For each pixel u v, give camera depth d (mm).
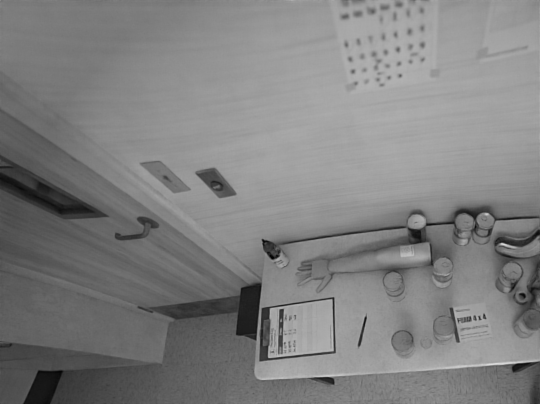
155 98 658
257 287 1535
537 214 1144
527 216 1158
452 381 1739
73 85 652
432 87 656
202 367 1959
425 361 1022
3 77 649
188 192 924
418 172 923
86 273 1386
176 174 852
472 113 722
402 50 583
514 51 597
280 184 932
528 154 852
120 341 1724
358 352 1059
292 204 1033
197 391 1916
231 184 908
